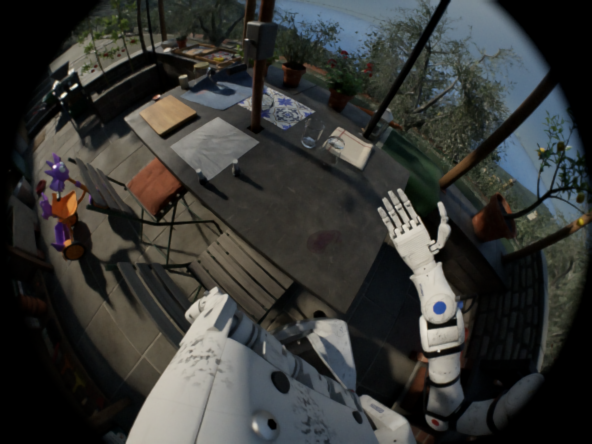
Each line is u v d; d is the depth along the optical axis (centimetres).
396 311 125.6
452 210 109.1
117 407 39.5
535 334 42.9
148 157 137.8
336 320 82.6
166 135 61.8
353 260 55.7
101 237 99.0
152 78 162.9
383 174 75.4
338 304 49.1
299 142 72.6
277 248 52.6
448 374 23.1
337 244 56.9
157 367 76.0
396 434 18.2
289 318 110.9
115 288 89.1
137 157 135.2
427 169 119.9
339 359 72.8
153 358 78.0
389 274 138.0
